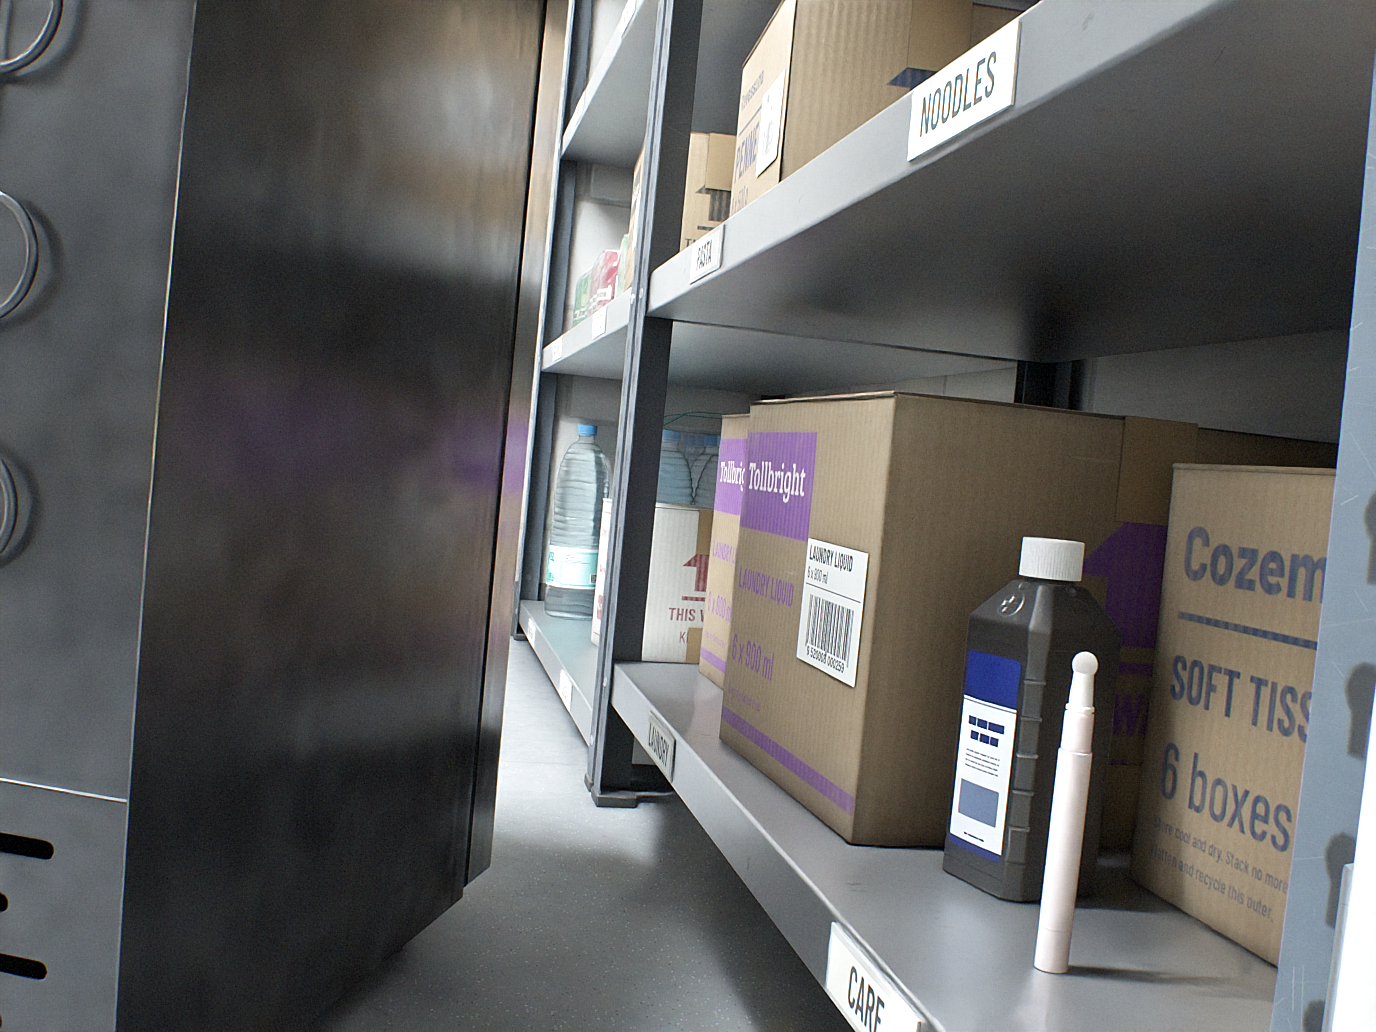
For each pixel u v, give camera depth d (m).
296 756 0.670
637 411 1.344
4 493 0.528
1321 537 0.592
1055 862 0.568
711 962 0.931
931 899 0.657
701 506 1.983
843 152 0.716
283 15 0.585
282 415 0.623
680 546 1.834
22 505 0.537
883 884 0.675
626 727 1.357
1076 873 0.568
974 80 0.538
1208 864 0.652
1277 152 0.516
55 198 0.532
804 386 2.170
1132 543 0.773
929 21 1.060
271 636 0.633
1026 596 0.680
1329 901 0.291
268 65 0.578
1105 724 0.678
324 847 0.712
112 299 0.528
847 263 0.892
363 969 0.778
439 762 0.870
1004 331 1.181
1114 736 0.778
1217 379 1.157
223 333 0.566
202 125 0.533
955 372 1.643
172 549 0.544
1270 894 0.604
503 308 0.905
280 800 0.657
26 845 0.591
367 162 0.682
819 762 0.795
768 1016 0.846
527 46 0.898
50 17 0.522
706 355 1.745
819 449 0.843
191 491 0.554
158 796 0.550
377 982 0.840
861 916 0.622
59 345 0.533
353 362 0.691
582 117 2.107
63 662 0.534
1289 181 0.558
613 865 1.135
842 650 0.773
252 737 0.624
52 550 0.535
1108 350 1.247
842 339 1.408
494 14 0.833
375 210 0.697
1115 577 0.771
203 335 0.551
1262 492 0.636
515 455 0.961
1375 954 0.221
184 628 0.558
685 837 1.242
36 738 0.537
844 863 0.707
